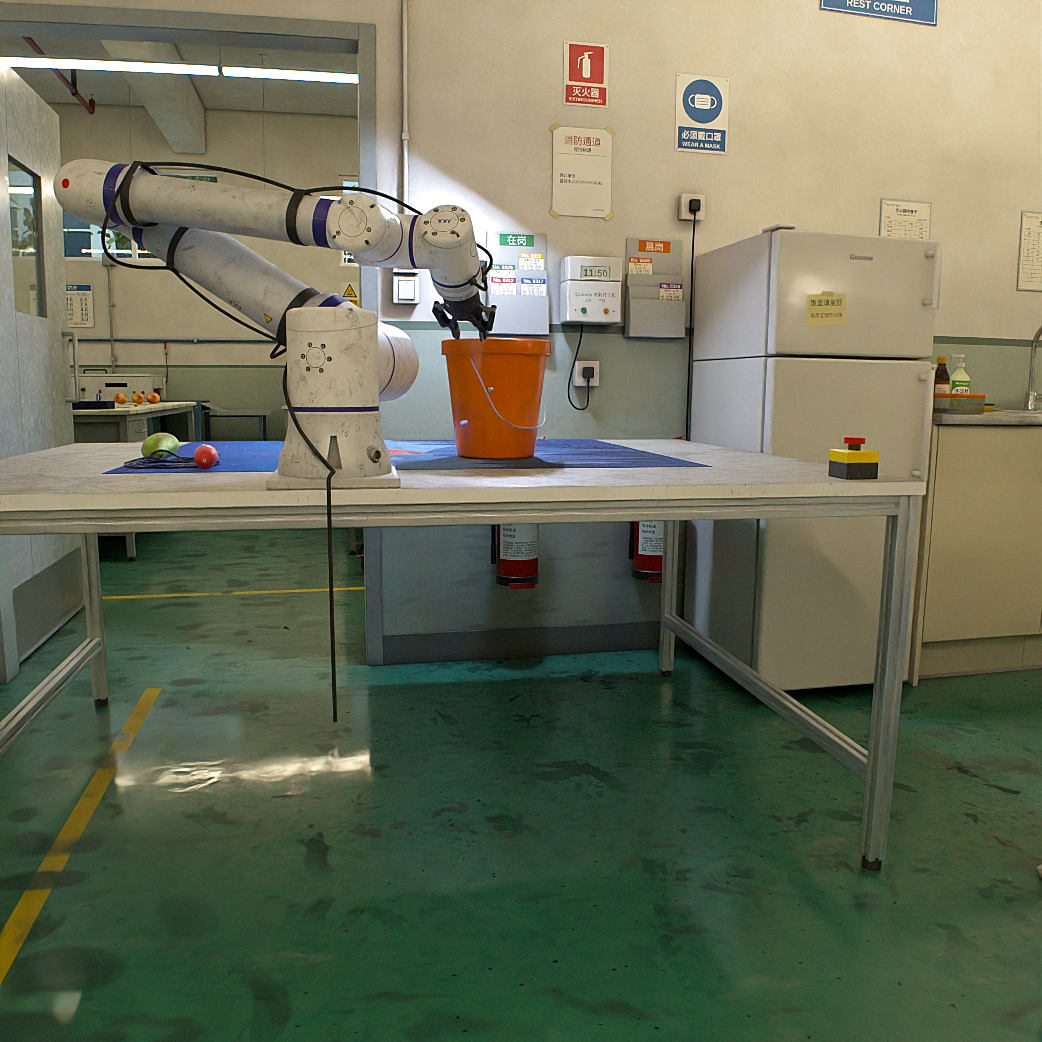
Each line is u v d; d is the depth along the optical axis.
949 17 3.148
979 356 3.382
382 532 2.996
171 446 1.943
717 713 2.620
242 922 1.565
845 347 2.566
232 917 1.579
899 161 3.190
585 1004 1.362
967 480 2.780
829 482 1.588
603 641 3.220
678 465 1.895
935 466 2.752
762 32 3.010
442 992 1.388
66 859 1.758
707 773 2.208
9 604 2.854
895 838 1.874
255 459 1.979
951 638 2.858
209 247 1.663
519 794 2.090
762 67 3.029
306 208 1.490
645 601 3.237
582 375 3.021
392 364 1.590
